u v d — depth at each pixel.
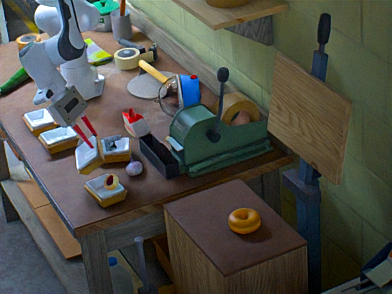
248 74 3.516
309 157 2.808
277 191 3.380
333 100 2.675
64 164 3.374
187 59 3.926
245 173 3.248
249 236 2.759
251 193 2.959
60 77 3.187
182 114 3.274
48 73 3.163
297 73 2.832
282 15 3.165
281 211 3.549
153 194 3.158
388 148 2.769
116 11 4.306
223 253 2.696
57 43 3.176
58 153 3.446
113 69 4.028
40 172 3.337
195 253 2.787
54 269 3.799
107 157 3.339
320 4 2.925
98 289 3.173
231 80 3.667
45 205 4.178
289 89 2.879
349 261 3.155
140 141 3.380
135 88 3.836
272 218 2.829
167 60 4.063
